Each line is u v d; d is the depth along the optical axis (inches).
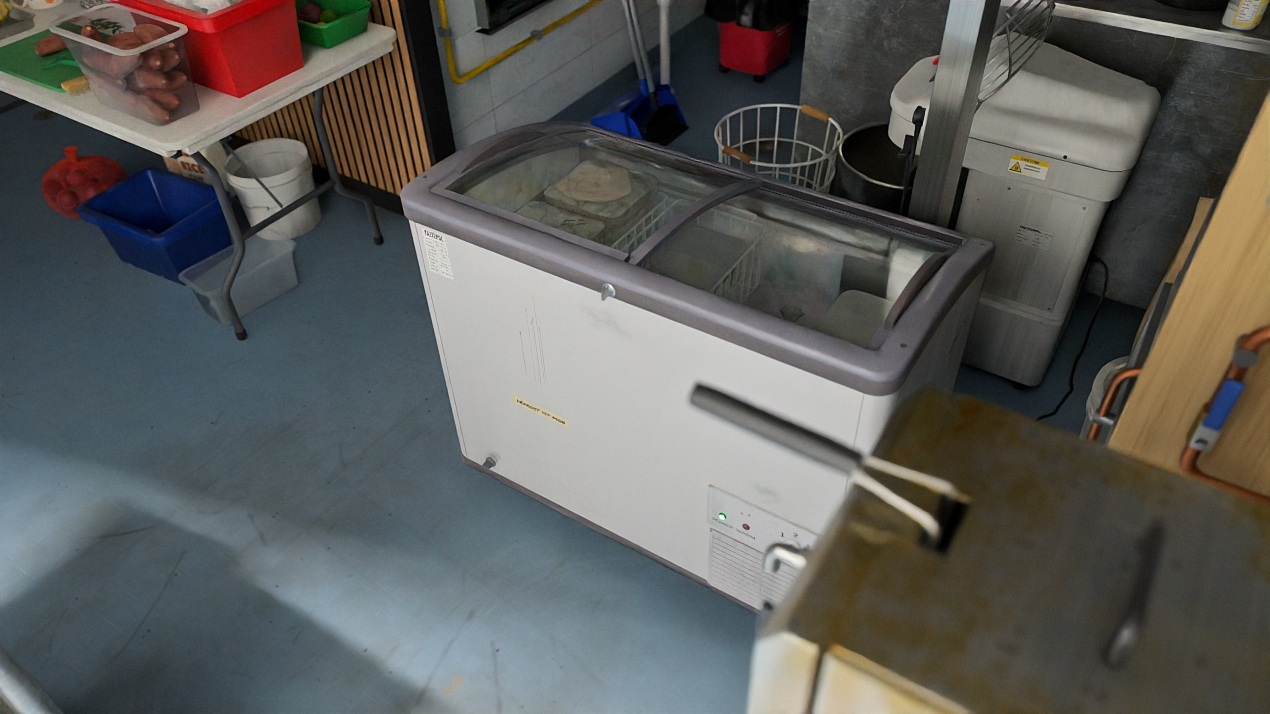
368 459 92.93
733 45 152.07
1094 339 103.69
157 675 75.65
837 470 27.32
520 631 77.83
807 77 109.03
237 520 87.52
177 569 83.48
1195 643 23.65
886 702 23.46
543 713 72.34
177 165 127.95
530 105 132.98
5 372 104.29
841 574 25.72
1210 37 84.24
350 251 120.41
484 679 74.64
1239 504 26.94
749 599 74.19
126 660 76.75
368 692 74.05
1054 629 24.05
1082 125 79.79
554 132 79.40
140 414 98.63
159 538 86.16
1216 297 40.55
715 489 67.82
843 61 105.35
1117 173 79.06
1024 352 94.29
